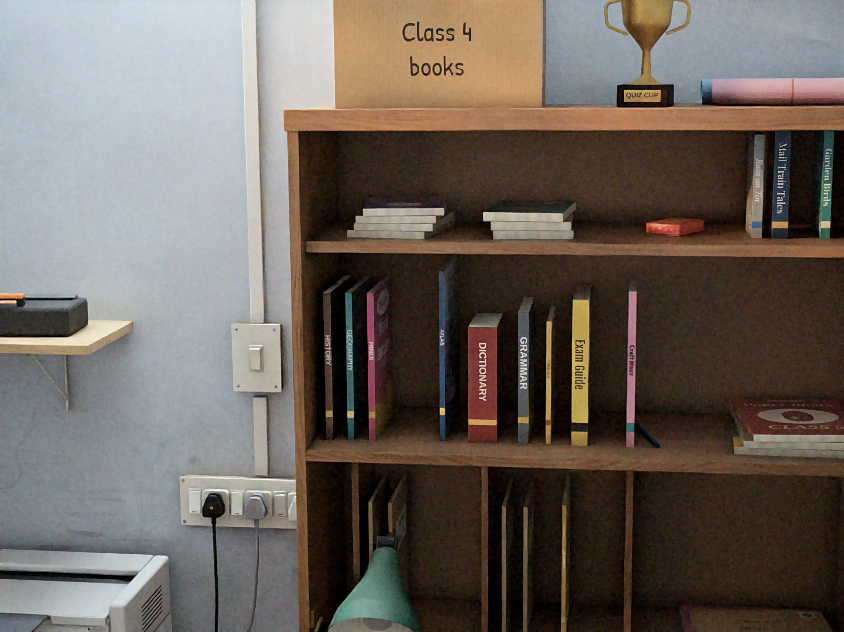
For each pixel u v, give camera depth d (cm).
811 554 253.3
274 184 257.0
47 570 263.4
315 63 252.2
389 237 229.2
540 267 251.1
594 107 226.6
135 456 269.6
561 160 247.4
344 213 254.1
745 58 242.2
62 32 257.4
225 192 258.5
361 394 241.2
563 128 214.9
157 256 262.3
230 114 255.9
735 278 246.8
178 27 254.4
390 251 225.2
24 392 270.4
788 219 243.9
